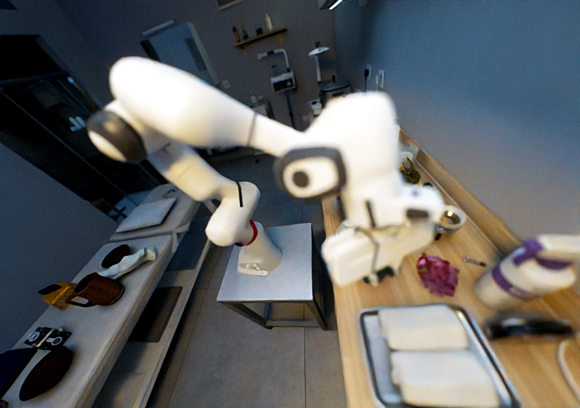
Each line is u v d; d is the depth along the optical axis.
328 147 0.217
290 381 1.004
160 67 0.258
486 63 0.415
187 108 0.251
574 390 0.270
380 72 1.000
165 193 1.690
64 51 1.938
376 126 0.196
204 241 1.991
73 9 1.963
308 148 0.227
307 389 0.964
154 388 1.131
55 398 0.670
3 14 1.541
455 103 0.528
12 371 0.767
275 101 2.667
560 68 0.291
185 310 1.466
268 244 0.715
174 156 0.434
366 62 1.214
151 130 0.333
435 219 0.214
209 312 1.406
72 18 2.017
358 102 0.192
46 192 1.675
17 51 1.787
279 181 0.265
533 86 0.333
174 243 1.237
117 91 0.266
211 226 0.501
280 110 2.760
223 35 2.129
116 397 0.902
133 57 2.288
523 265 0.285
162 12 1.985
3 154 1.457
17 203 1.496
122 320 0.867
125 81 0.253
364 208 0.242
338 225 0.625
